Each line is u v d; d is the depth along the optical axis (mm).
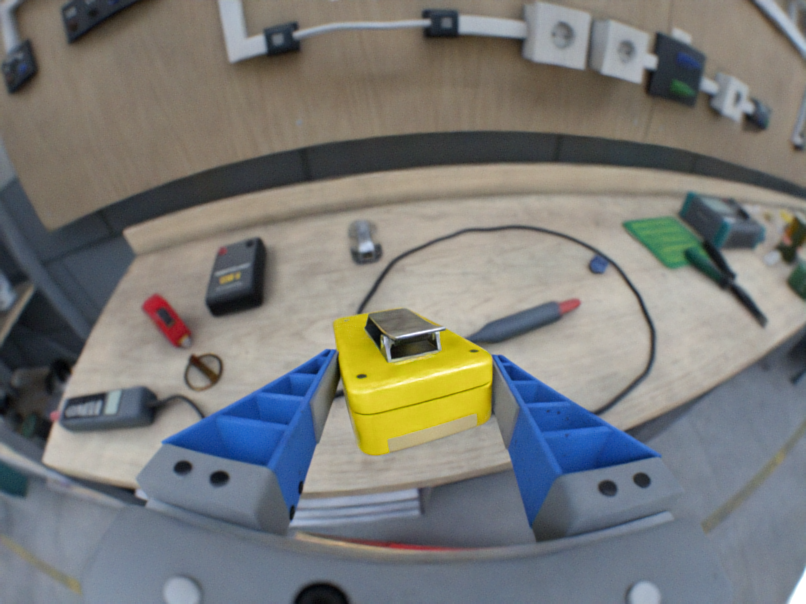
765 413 860
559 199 531
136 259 484
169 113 320
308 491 226
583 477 53
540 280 383
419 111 395
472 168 494
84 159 314
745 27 218
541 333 326
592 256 414
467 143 478
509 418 87
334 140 410
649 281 373
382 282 393
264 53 300
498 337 306
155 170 374
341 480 233
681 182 542
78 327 566
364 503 343
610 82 366
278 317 361
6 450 439
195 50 270
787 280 349
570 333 323
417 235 460
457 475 240
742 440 819
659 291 358
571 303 330
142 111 303
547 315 316
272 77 327
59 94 223
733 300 335
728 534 577
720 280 352
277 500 56
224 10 235
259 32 278
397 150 474
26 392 613
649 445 932
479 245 437
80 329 573
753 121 367
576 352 305
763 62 259
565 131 433
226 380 301
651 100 383
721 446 838
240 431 70
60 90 219
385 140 459
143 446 242
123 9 184
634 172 520
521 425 79
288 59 314
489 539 804
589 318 335
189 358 312
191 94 312
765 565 394
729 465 769
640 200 543
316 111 374
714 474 769
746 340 282
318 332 343
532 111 406
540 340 319
